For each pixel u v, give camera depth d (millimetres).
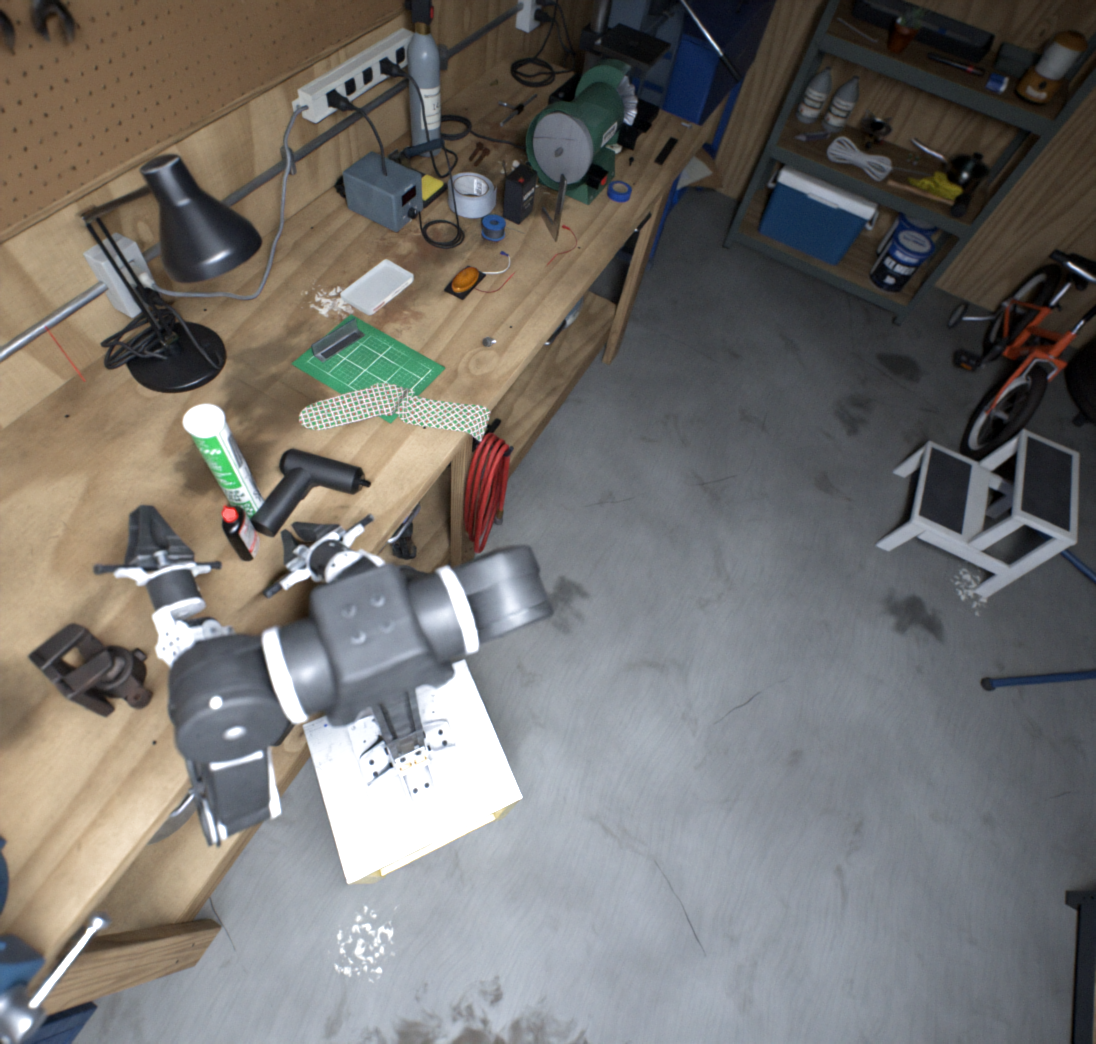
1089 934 1646
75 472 1034
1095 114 2383
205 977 1438
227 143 1182
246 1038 1395
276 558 1004
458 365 1256
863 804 1817
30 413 1078
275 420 1134
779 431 2498
